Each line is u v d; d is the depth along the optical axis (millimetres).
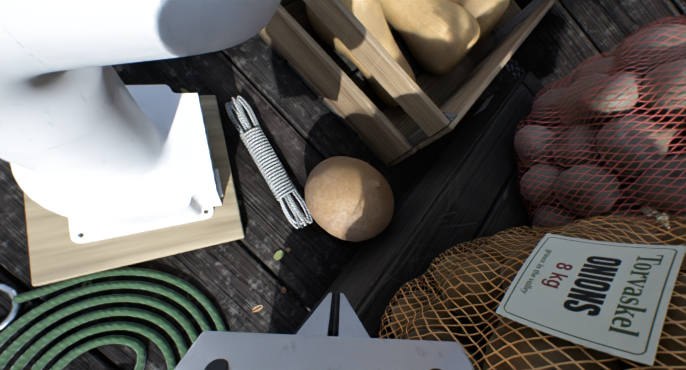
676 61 226
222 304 314
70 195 215
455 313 221
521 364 124
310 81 404
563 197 290
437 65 449
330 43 401
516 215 350
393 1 444
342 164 309
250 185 357
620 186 288
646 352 98
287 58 402
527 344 128
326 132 414
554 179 308
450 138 481
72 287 272
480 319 194
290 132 394
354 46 307
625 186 285
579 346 114
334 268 372
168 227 299
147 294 292
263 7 112
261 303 329
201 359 77
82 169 171
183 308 300
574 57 566
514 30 524
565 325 120
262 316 326
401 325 220
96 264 270
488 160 355
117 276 287
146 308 289
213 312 303
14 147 130
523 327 131
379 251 321
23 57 91
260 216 353
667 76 227
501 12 477
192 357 77
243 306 321
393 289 266
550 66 603
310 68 384
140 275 289
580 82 307
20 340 246
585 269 136
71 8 84
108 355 270
